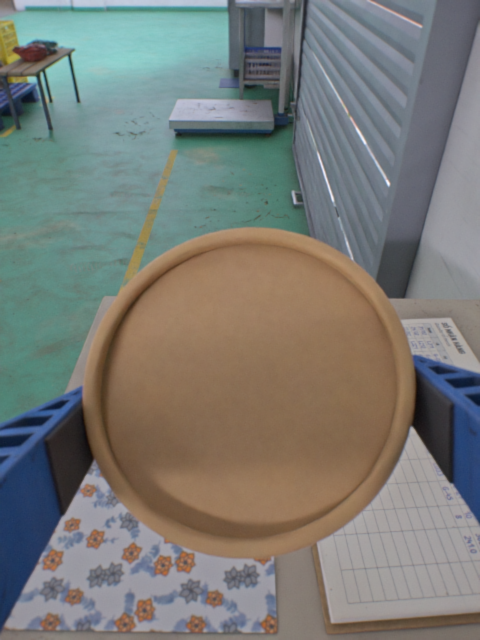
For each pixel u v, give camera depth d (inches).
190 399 4.71
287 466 4.36
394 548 16.96
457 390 3.93
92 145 137.01
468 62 35.33
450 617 15.53
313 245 4.90
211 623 15.42
